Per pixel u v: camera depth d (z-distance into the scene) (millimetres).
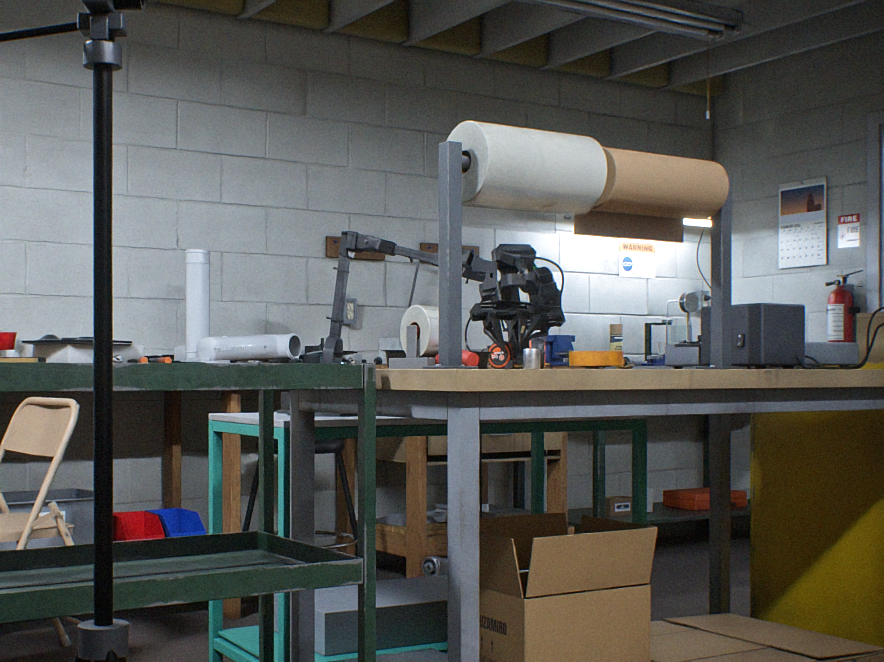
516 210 5636
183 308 4752
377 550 5236
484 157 1975
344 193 5142
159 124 4697
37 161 4444
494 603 2445
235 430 2795
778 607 3205
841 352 2744
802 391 2415
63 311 4498
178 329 4743
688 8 4242
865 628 2974
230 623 4046
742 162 6169
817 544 3097
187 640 3790
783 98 5941
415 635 2787
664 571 5092
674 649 2647
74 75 4517
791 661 2550
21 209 4414
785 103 5931
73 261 4517
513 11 5216
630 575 2484
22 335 4418
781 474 3195
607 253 5938
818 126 5763
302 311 5035
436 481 5400
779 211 5951
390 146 5265
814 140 5784
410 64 5317
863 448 2978
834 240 5686
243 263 4890
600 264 5914
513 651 2388
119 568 2225
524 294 5662
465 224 5481
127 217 4630
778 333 2380
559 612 2397
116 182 4605
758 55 5549
